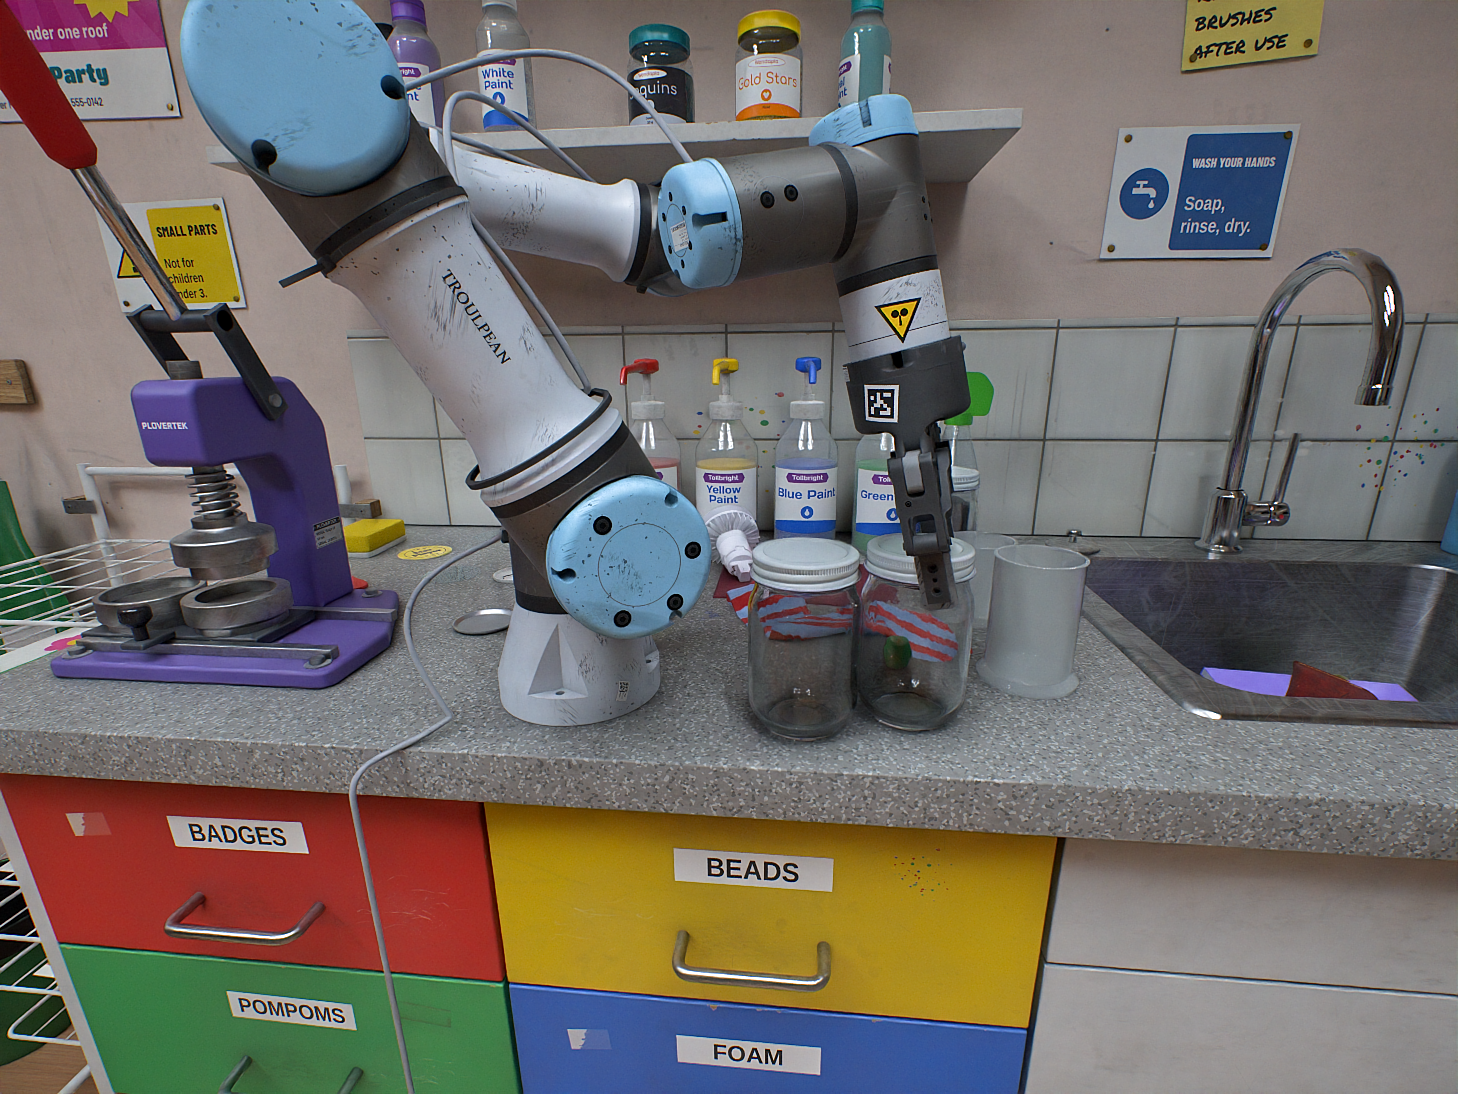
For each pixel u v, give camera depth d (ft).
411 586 2.611
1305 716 1.599
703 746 1.523
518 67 2.478
